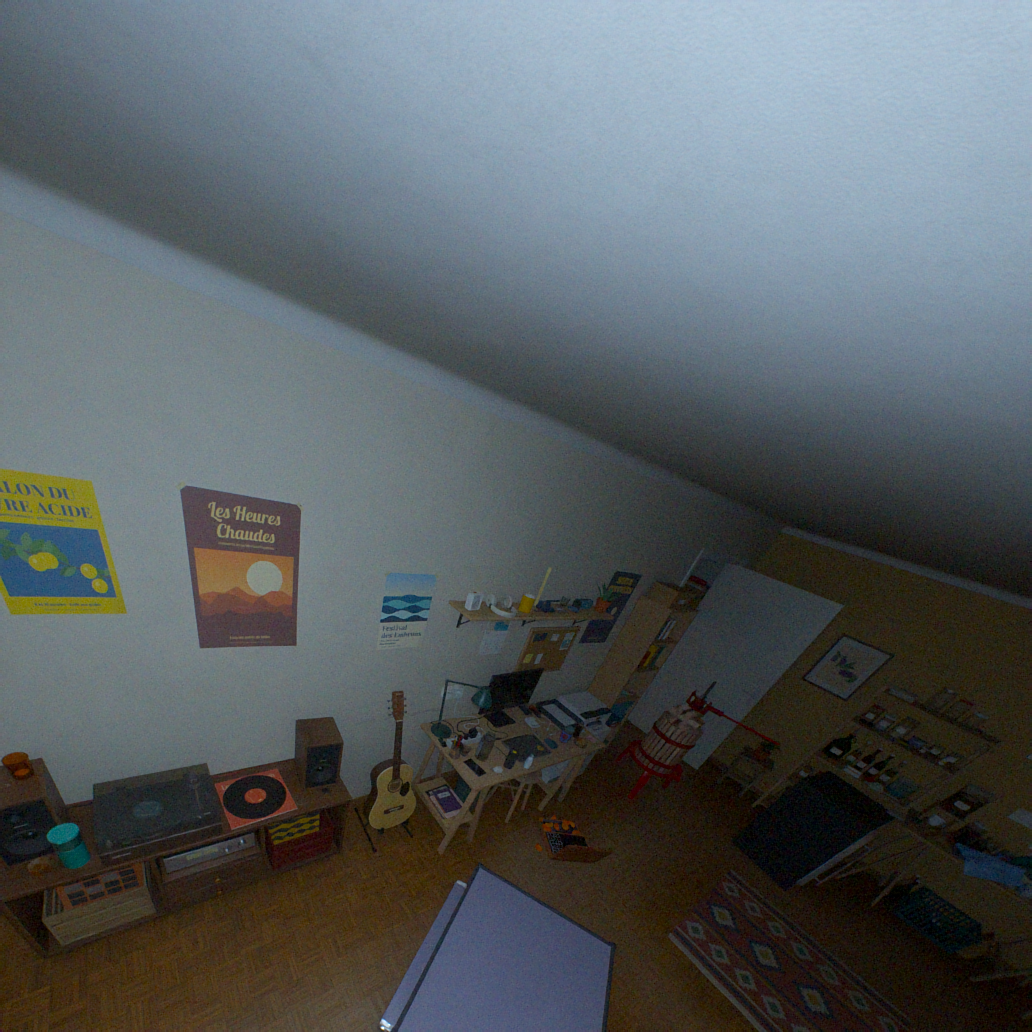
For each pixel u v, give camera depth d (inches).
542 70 9.78
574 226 15.40
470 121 12.04
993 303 12.36
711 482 91.79
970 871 119.04
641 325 22.10
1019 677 120.00
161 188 25.32
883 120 8.44
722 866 135.61
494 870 109.73
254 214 24.54
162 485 49.37
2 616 48.91
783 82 8.35
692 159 10.84
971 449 24.07
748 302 16.59
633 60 8.88
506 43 9.42
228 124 16.22
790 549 156.84
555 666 127.23
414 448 62.85
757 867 140.01
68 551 48.45
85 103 18.24
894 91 7.88
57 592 50.27
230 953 77.89
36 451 42.23
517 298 24.04
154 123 17.99
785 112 8.91
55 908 67.85
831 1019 100.59
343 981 79.18
